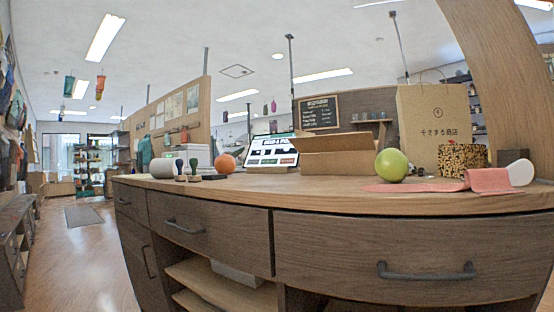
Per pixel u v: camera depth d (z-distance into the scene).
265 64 3.267
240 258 0.380
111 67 2.412
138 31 1.786
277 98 5.386
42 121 3.671
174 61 2.761
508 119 0.260
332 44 2.600
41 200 2.931
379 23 1.969
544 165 0.154
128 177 0.732
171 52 2.472
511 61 0.192
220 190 0.397
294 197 0.315
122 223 0.779
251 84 4.214
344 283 0.276
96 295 0.888
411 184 0.314
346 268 0.275
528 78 0.158
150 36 1.961
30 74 1.485
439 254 0.206
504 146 0.297
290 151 0.784
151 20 1.666
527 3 0.615
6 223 0.613
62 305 0.630
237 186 0.424
